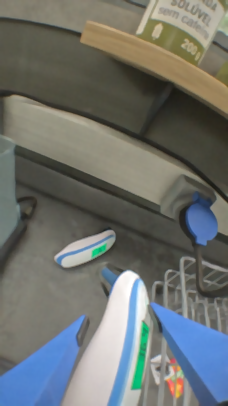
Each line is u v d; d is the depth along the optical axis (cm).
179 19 11.1
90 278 31.3
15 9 16.7
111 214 42.1
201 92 13.8
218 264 47.8
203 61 19.3
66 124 26.4
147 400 18.8
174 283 37.4
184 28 11.6
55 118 25.9
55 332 22.5
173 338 5.8
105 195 38.5
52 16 17.7
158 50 12.2
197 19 10.9
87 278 31.1
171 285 33.9
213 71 19.9
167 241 45.1
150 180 30.7
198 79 13.1
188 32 11.9
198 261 20.3
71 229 37.5
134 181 31.4
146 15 12.6
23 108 25.3
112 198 38.8
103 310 27.8
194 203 26.0
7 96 23.9
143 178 30.7
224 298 35.5
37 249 31.1
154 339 26.8
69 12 17.3
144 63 13.1
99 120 28.4
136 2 19.9
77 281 29.9
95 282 31.1
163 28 12.1
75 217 40.3
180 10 10.6
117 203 39.5
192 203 26.0
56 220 37.5
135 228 43.9
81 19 17.9
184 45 12.8
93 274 32.1
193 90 13.8
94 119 28.3
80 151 29.2
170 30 12.0
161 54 12.3
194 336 5.6
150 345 23.8
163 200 32.0
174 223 40.5
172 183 30.3
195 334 5.7
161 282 33.6
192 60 14.2
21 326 21.1
